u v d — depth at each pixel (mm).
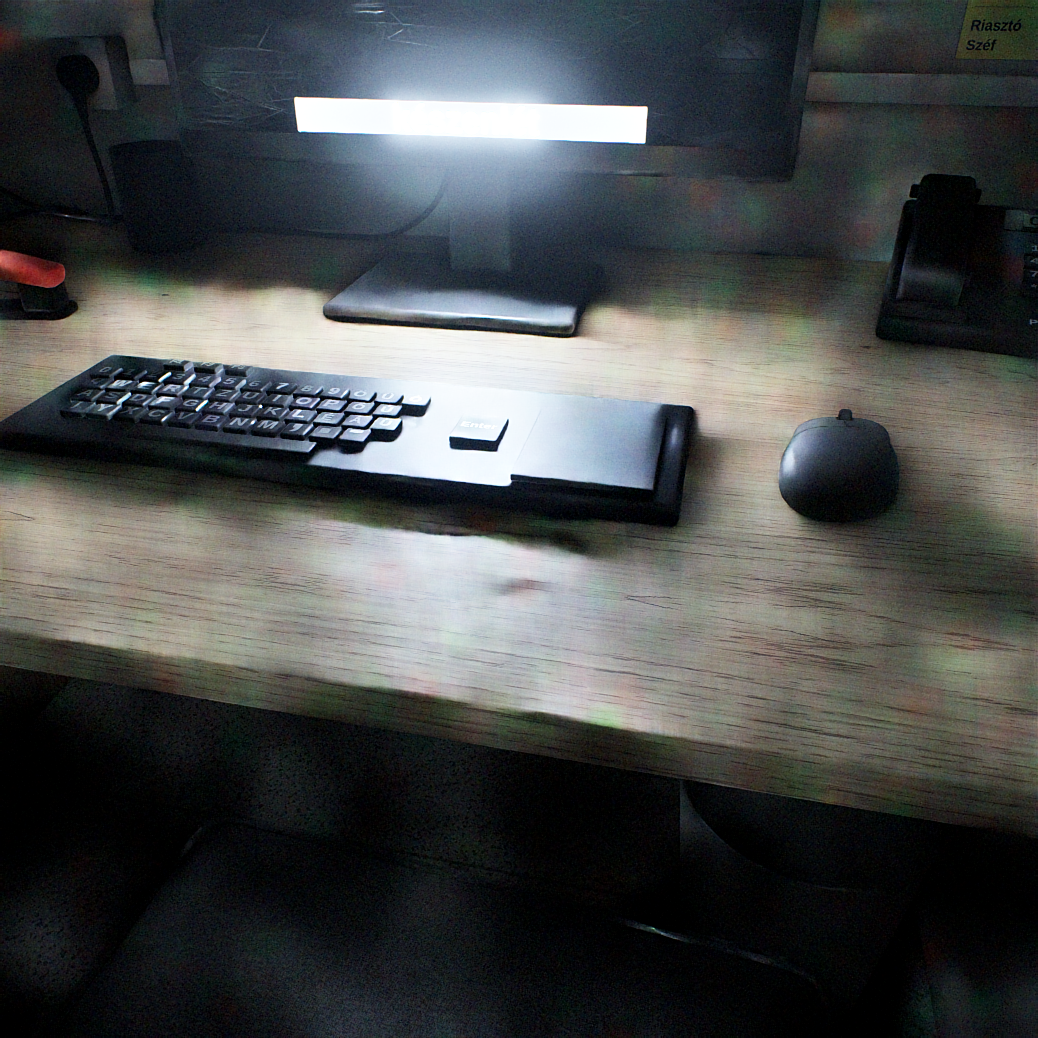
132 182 907
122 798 1263
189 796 1266
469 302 770
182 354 700
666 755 359
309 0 720
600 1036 528
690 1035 528
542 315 741
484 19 699
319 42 735
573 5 681
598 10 679
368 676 382
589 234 979
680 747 355
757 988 555
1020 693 372
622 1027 532
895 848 980
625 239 974
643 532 479
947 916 991
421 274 840
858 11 821
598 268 858
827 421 516
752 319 767
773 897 830
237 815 679
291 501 507
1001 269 740
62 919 1103
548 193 966
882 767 339
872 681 379
